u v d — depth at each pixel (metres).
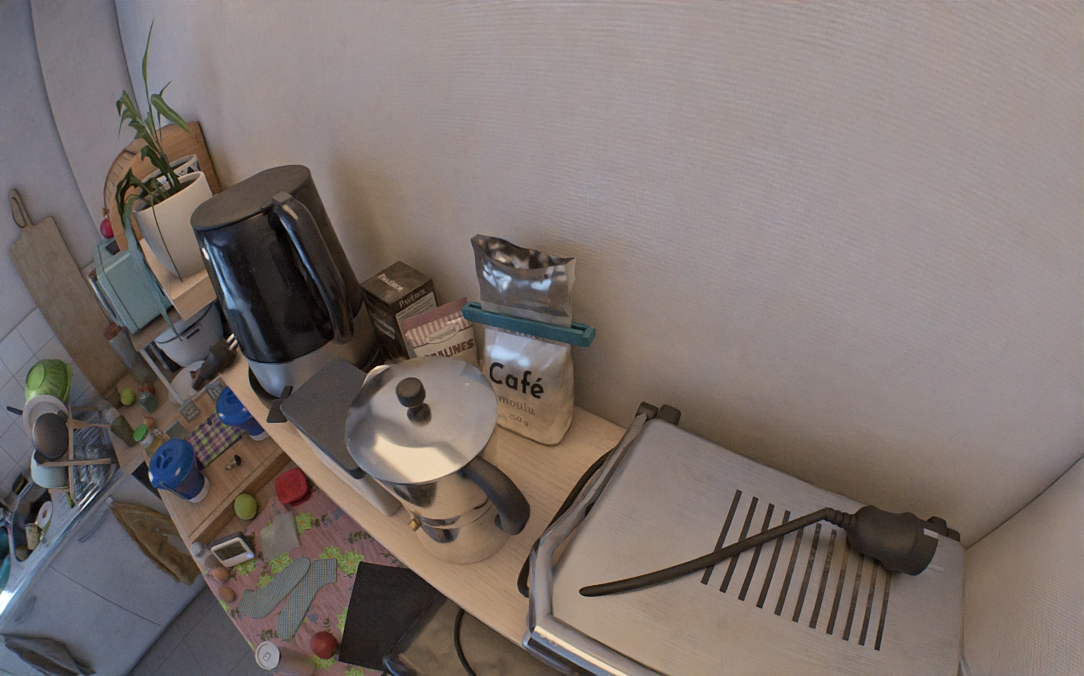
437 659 0.473
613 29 0.200
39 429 0.672
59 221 0.833
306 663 0.627
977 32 0.101
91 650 0.733
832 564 0.209
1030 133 0.109
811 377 0.268
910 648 0.158
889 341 0.219
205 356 1.297
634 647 0.182
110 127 0.823
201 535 0.796
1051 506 0.167
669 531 0.233
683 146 0.225
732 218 0.236
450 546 0.292
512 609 0.286
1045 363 0.155
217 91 0.479
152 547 1.056
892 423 0.247
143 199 0.355
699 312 0.290
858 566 0.205
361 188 0.415
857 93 0.156
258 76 0.396
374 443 0.219
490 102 0.272
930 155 0.150
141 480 1.066
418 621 0.518
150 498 1.092
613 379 0.383
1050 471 0.176
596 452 0.396
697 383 0.330
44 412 0.747
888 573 0.198
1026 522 0.190
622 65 0.212
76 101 0.652
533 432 0.391
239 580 0.768
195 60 0.467
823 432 0.288
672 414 0.333
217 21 0.372
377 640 0.725
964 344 0.188
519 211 0.321
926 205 0.165
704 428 0.357
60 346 0.951
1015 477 0.199
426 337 0.396
